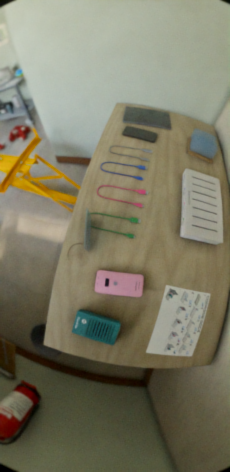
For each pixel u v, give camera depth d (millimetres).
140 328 421
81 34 285
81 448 196
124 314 433
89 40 329
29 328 1040
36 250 1214
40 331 914
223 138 614
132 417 489
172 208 522
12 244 1221
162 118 647
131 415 508
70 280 455
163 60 412
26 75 502
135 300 444
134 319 429
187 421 278
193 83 495
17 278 1147
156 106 721
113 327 390
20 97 1177
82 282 455
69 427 334
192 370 482
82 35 292
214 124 701
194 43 255
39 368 816
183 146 606
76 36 294
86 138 1100
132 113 651
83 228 498
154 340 410
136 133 605
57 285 450
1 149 1541
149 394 743
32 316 1070
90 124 952
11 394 345
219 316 426
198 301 442
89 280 457
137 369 974
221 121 612
